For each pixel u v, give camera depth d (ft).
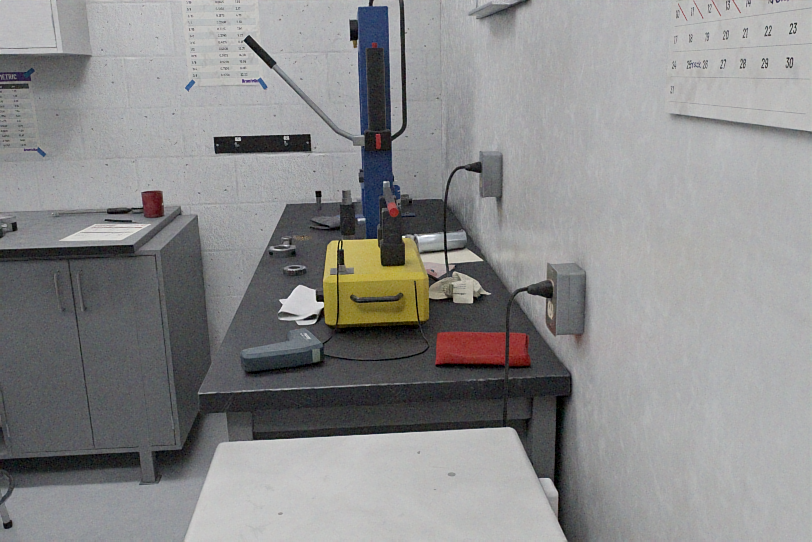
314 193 10.673
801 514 2.186
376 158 7.804
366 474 3.750
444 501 3.501
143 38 9.999
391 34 10.207
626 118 3.449
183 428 9.152
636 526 3.527
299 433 4.725
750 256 2.412
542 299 5.150
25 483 9.170
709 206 2.677
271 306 5.928
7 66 9.967
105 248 8.215
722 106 2.505
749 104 2.336
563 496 4.806
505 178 6.241
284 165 10.546
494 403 4.631
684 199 2.877
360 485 3.652
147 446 8.976
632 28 3.334
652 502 3.318
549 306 4.322
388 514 3.409
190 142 10.377
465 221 8.591
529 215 5.436
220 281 10.896
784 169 2.204
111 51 10.011
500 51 6.242
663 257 3.095
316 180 10.629
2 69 9.972
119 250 8.231
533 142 5.231
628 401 3.567
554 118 4.668
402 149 10.605
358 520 3.368
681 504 3.014
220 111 10.302
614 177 3.638
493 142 6.707
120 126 10.259
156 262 8.432
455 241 7.533
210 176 10.512
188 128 10.329
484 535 3.240
